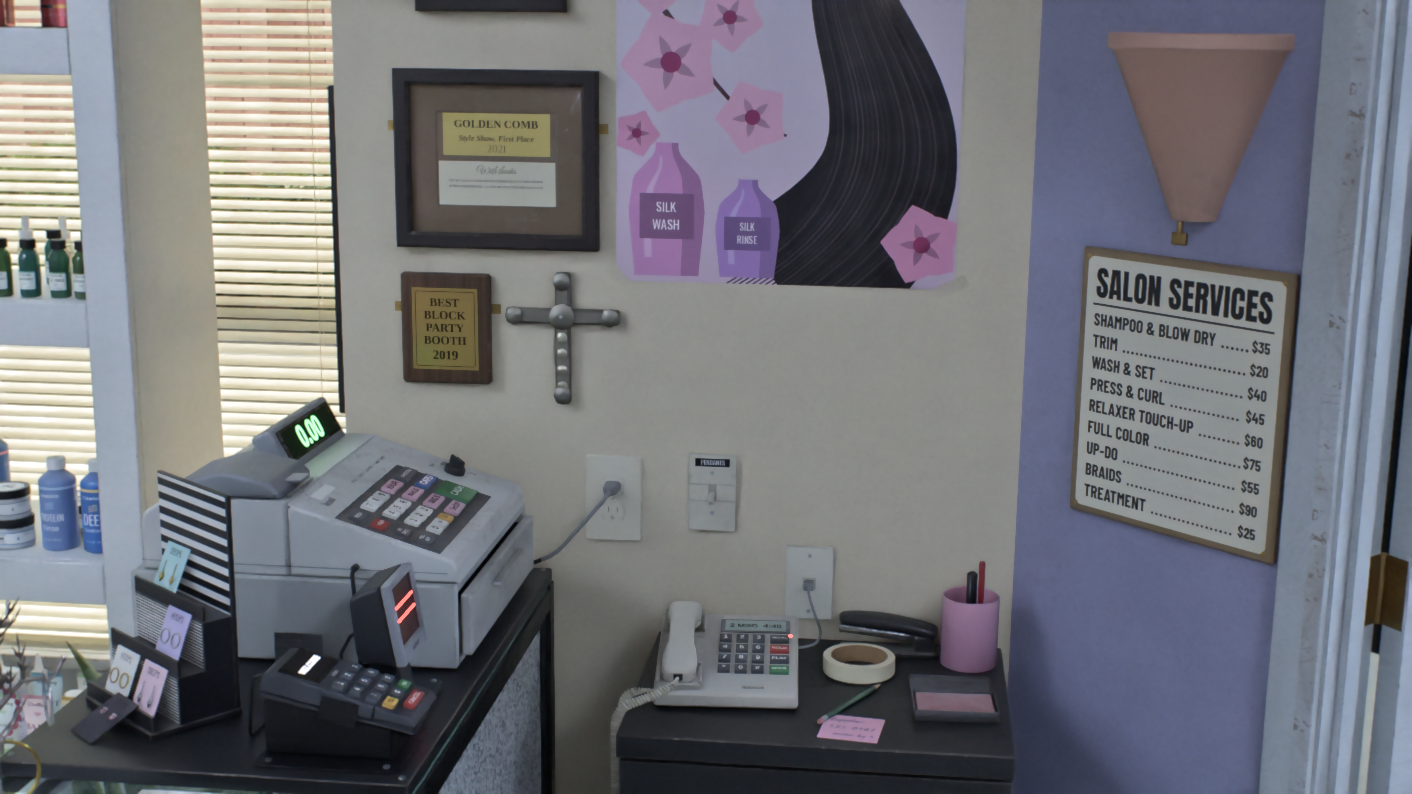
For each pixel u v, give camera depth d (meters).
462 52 2.407
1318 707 2.105
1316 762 2.117
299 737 1.789
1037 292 2.374
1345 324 1.999
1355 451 2.046
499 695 2.157
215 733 1.851
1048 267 2.353
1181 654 2.258
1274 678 2.129
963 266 2.390
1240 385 2.121
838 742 2.162
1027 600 2.460
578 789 2.624
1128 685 2.334
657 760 2.208
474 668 2.045
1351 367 2.013
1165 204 2.190
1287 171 2.047
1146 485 2.253
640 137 2.402
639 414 2.488
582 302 2.463
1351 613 2.084
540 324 2.477
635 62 2.381
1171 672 2.274
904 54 2.337
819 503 2.485
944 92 2.342
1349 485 2.051
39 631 3.436
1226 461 2.151
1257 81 2.030
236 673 1.889
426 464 2.308
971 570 2.481
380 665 1.923
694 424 2.482
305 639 2.041
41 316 2.690
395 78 2.406
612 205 2.429
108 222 2.645
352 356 2.519
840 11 2.335
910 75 2.342
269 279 3.217
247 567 2.042
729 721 2.223
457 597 2.019
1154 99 2.076
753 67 2.364
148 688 1.865
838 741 2.165
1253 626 2.165
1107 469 2.301
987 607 2.380
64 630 3.482
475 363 2.483
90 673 2.684
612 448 2.504
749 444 2.479
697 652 2.339
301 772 1.758
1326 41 1.968
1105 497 2.310
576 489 2.523
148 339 2.744
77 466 3.351
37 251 2.993
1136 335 2.236
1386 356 2.031
